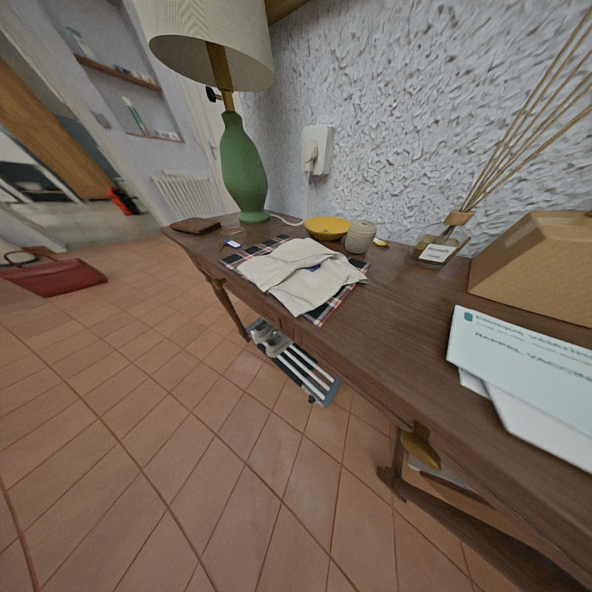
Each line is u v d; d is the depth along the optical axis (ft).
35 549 1.853
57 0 5.180
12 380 2.966
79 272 4.537
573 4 0.682
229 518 1.849
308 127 1.198
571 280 0.607
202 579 1.661
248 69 1.254
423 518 1.890
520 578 0.854
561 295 0.636
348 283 0.781
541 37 0.719
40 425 2.509
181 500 1.942
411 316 0.676
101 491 2.035
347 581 1.650
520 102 0.782
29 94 9.463
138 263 5.860
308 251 0.945
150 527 1.847
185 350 3.292
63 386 2.854
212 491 1.973
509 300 0.720
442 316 0.679
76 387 2.832
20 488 2.122
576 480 0.369
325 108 1.176
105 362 3.127
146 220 9.486
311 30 1.054
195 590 1.635
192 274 5.405
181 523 1.847
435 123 0.919
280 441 2.261
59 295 4.512
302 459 2.141
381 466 2.122
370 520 1.853
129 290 4.713
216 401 2.611
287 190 1.766
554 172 0.817
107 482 2.075
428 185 1.048
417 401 0.443
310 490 1.969
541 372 0.482
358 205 1.372
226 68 1.052
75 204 10.926
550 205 0.863
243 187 1.333
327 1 0.973
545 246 0.595
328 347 0.579
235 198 1.445
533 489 0.356
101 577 1.717
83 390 2.794
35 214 9.013
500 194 0.917
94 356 3.221
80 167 10.942
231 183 1.325
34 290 4.241
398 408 0.650
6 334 3.628
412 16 0.837
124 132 6.076
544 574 0.797
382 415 2.502
